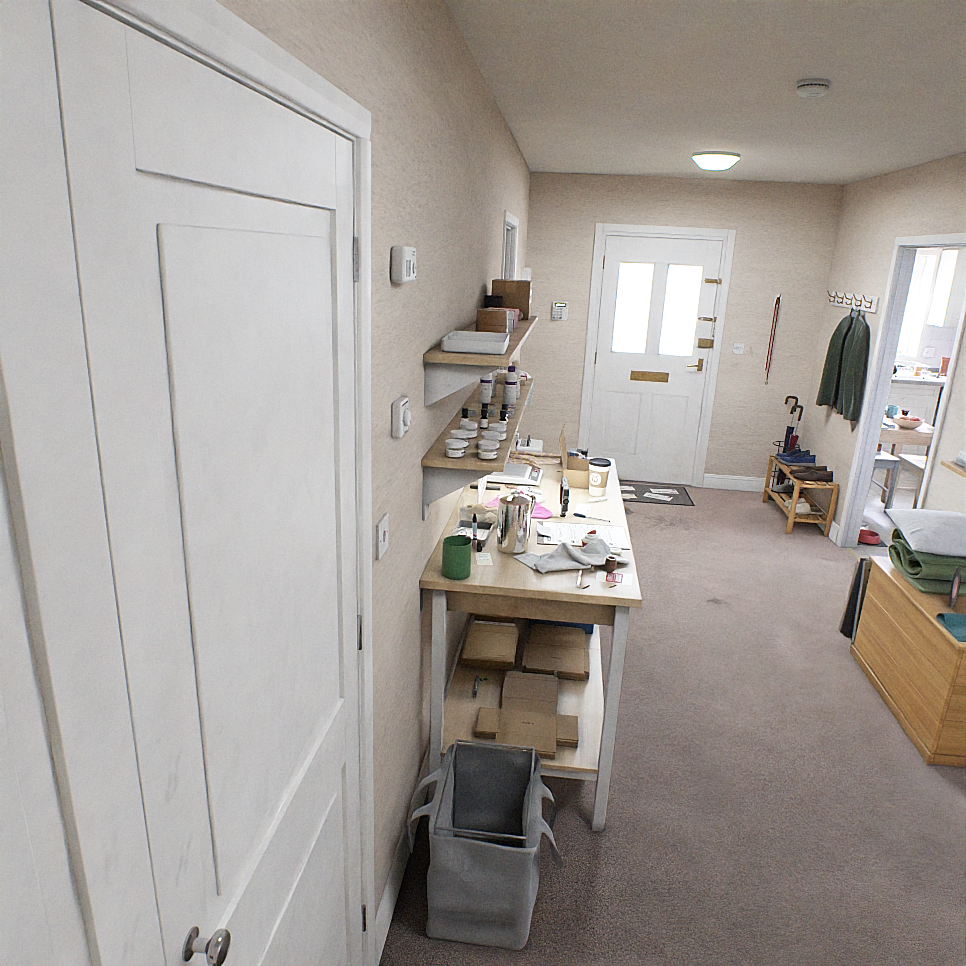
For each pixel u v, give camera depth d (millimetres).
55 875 626
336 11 1117
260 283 945
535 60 2481
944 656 2790
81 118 572
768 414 6059
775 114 3141
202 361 810
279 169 964
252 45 817
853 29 1979
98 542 639
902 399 6871
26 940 584
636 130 3710
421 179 1818
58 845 627
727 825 2484
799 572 4609
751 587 4362
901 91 2614
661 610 4022
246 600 978
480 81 2686
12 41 494
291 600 1150
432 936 2010
